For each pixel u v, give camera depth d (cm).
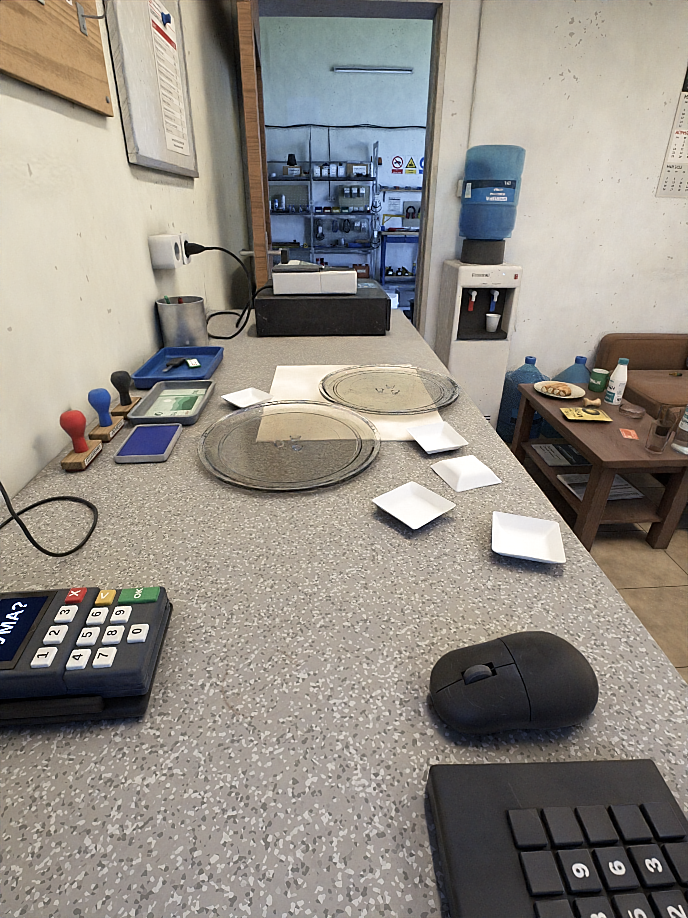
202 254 140.6
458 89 205.0
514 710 27.4
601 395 215.2
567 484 198.2
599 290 250.8
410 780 26.3
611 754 27.4
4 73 49.8
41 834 23.6
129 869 22.4
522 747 27.9
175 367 94.0
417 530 47.2
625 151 219.0
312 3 191.2
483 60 200.1
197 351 100.0
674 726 28.9
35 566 42.1
